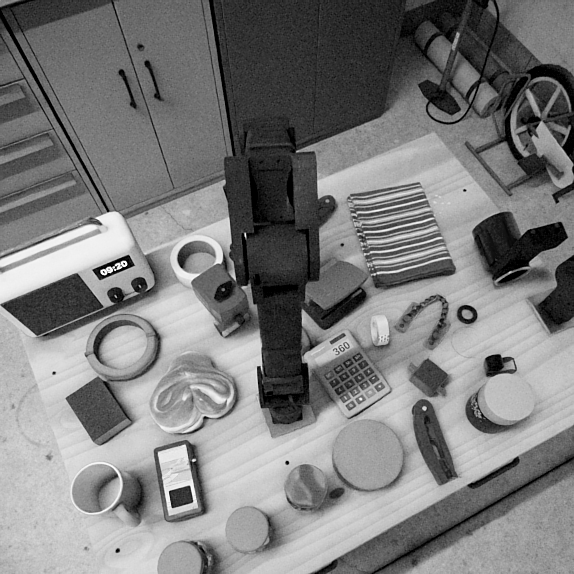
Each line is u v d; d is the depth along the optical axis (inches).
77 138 62.18
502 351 32.42
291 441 30.29
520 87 74.85
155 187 75.22
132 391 31.57
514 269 31.78
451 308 33.63
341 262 32.85
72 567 59.40
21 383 68.22
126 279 31.23
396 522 28.48
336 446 28.30
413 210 36.14
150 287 33.36
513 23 85.22
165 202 79.31
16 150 58.23
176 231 77.51
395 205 36.33
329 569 30.98
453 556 59.54
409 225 35.65
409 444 30.17
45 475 63.51
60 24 50.44
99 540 28.23
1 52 49.78
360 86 77.33
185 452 28.98
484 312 33.50
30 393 67.67
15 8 47.47
